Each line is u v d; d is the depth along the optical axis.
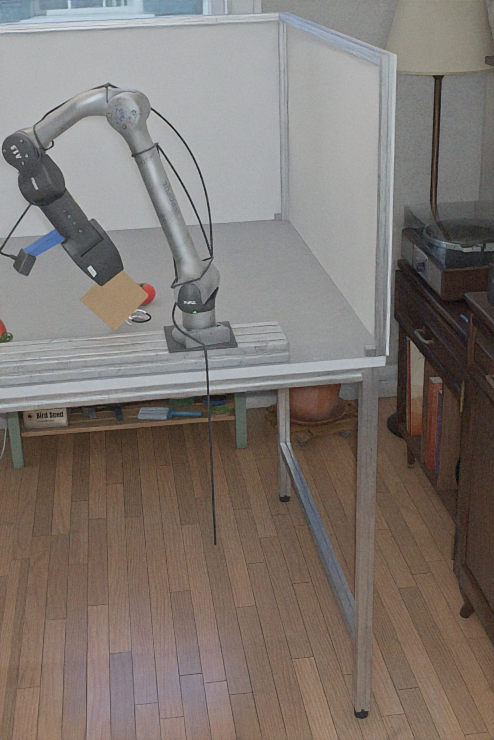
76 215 2.005
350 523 3.175
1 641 2.692
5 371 1.934
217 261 2.621
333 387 3.625
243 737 2.348
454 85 3.592
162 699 2.472
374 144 1.973
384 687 2.488
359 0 3.438
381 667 2.556
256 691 2.489
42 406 1.970
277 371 2.002
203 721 2.399
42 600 2.853
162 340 2.025
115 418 3.611
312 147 2.551
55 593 2.882
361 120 2.054
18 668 2.590
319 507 3.267
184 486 3.414
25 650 2.655
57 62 2.722
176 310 2.296
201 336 1.968
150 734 2.365
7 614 2.798
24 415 3.525
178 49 2.755
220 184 2.915
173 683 2.524
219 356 1.993
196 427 3.814
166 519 3.228
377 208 1.917
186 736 2.356
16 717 2.427
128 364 1.972
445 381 2.812
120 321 2.173
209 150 2.873
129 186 2.879
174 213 1.922
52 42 2.701
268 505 3.289
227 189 2.923
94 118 2.793
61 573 2.971
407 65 3.136
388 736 2.337
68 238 2.031
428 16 3.082
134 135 1.861
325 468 3.499
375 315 2.000
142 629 2.723
